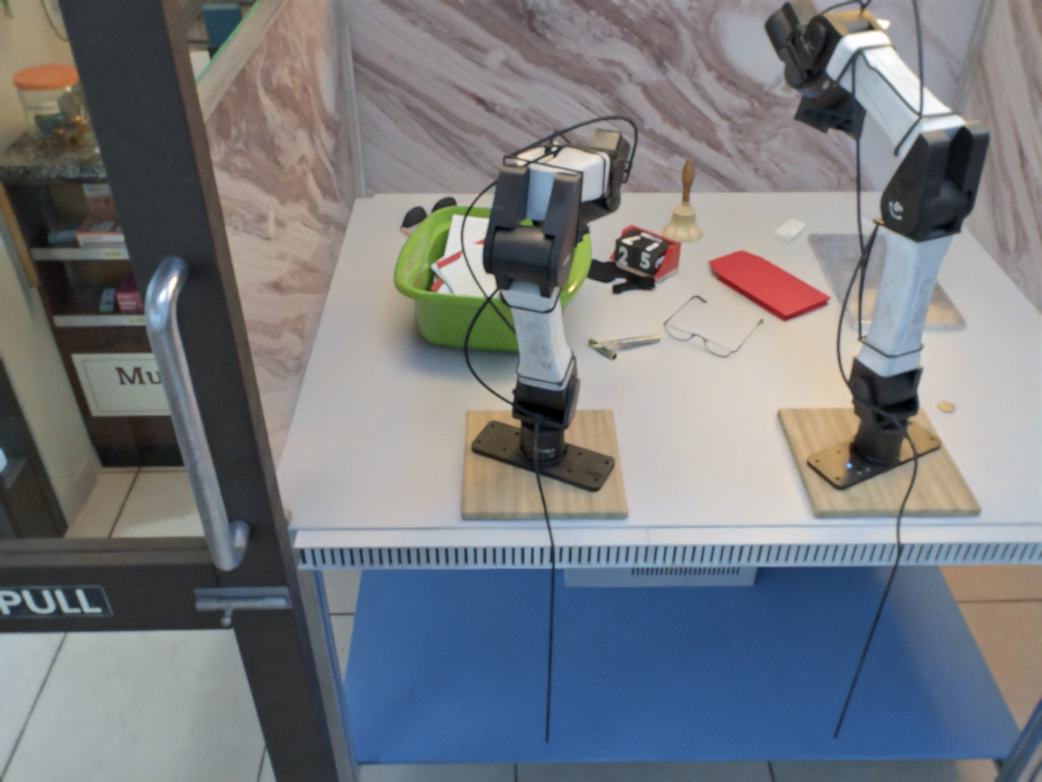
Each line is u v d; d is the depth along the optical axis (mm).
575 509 1245
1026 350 1569
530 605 1950
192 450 798
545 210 1068
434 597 1967
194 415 782
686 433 1394
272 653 1067
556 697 1772
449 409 1440
